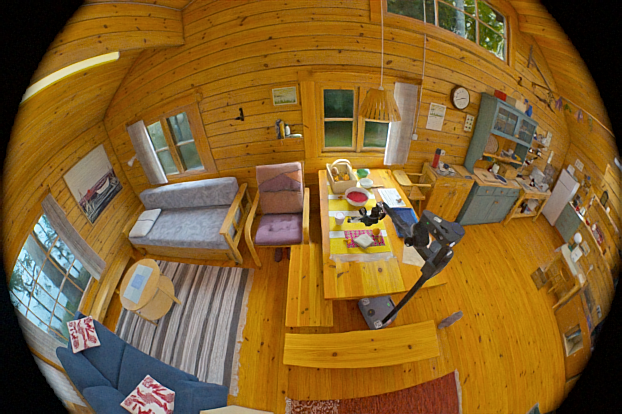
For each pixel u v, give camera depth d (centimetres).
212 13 95.0
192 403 60.8
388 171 224.6
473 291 163.7
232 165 227.8
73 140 93.7
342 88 169.5
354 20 112.0
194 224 208.2
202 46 121.2
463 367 103.8
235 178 224.9
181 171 228.8
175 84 145.3
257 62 144.0
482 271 180.0
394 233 150.4
